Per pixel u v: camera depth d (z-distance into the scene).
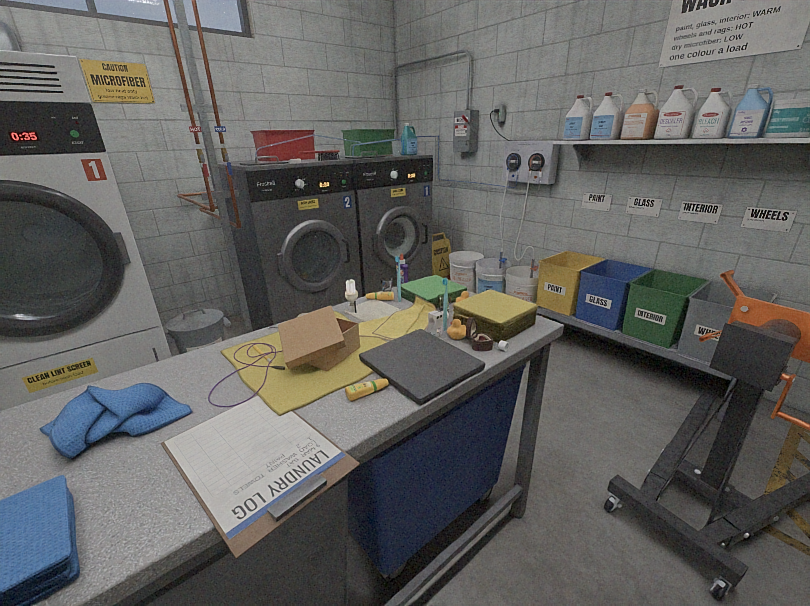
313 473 0.702
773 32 1.830
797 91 1.827
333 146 3.646
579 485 1.732
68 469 0.731
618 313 2.384
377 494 1.023
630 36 2.269
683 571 1.384
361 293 3.122
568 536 1.514
